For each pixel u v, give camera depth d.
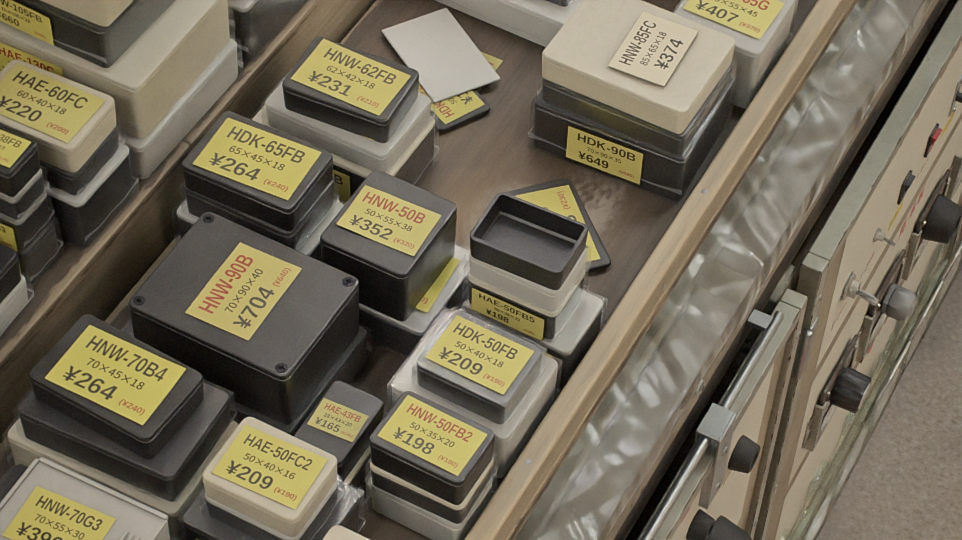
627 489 1.098
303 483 0.994
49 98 1.073
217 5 1.132
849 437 1.775
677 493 1.179
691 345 1.155
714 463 1.215
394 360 1.125
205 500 1.025
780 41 1.246
